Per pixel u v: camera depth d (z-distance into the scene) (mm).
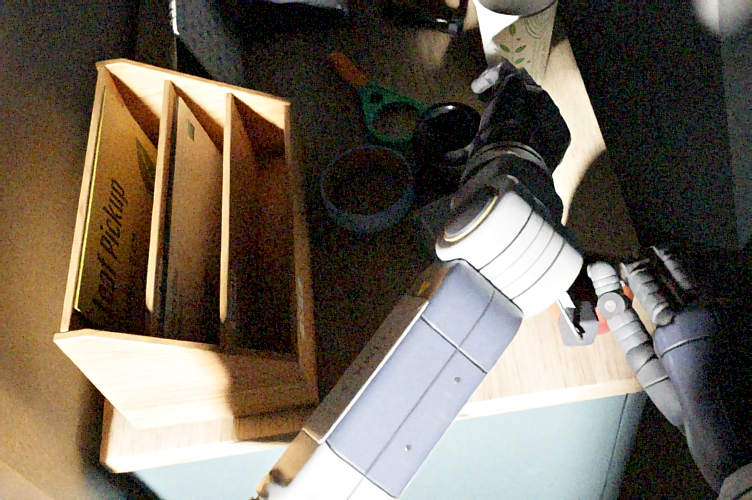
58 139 738
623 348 502
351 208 781
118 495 740
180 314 628
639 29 1293
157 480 741
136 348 573
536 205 492
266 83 889
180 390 628
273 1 886
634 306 688
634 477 1413
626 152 1516
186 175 702
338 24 923
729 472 452
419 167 766
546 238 486
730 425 452
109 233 641
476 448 762
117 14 959
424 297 484
